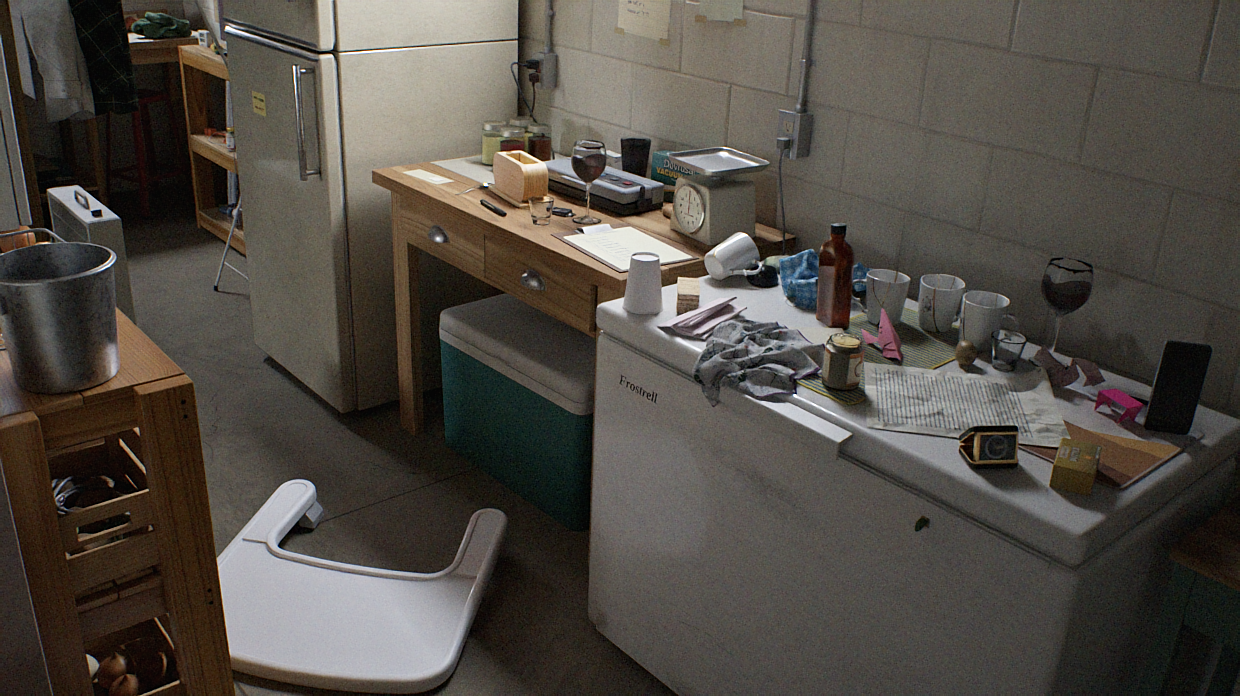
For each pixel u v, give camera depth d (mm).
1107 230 2182
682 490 2222
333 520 3036
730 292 2393
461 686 2438
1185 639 2248
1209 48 1954
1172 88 2019
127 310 3856
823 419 1868
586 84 3346
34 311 1641
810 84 2679
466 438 3348
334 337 3438
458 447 3400
